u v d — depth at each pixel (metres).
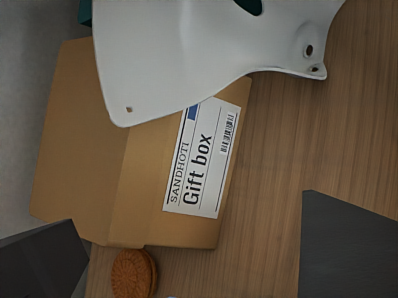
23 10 0.358
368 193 0.242
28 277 0.087
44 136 0.316
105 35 0.211
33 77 0.379
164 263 0.355
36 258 0.089
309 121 0.268
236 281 0.307
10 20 0.354
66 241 0.096
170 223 0.289
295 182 0.276
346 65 0.250
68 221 0.097
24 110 0.381
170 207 0.285
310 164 0.268
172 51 0.231
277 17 0.236
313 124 0.266
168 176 0.278
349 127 0.250
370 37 0.238
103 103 0.268
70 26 0.388
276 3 0.234
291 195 0.278
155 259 0.362
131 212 0.266
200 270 0.329
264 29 0.233
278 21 0.237
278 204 0.284
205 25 0.233
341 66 0.252
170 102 0.227
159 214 0.282
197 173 0.291
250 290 0.298
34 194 0.323
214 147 0.293
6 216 0.393
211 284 0.322
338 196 0.255
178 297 0.344
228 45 0.235
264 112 0.292
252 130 0.298
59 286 0.095
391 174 0.233
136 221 0.269
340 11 0.250
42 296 0.090
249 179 0.300
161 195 0.279
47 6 0.370
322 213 0.061
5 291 0.082
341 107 0.253
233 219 0.309
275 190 0.286
